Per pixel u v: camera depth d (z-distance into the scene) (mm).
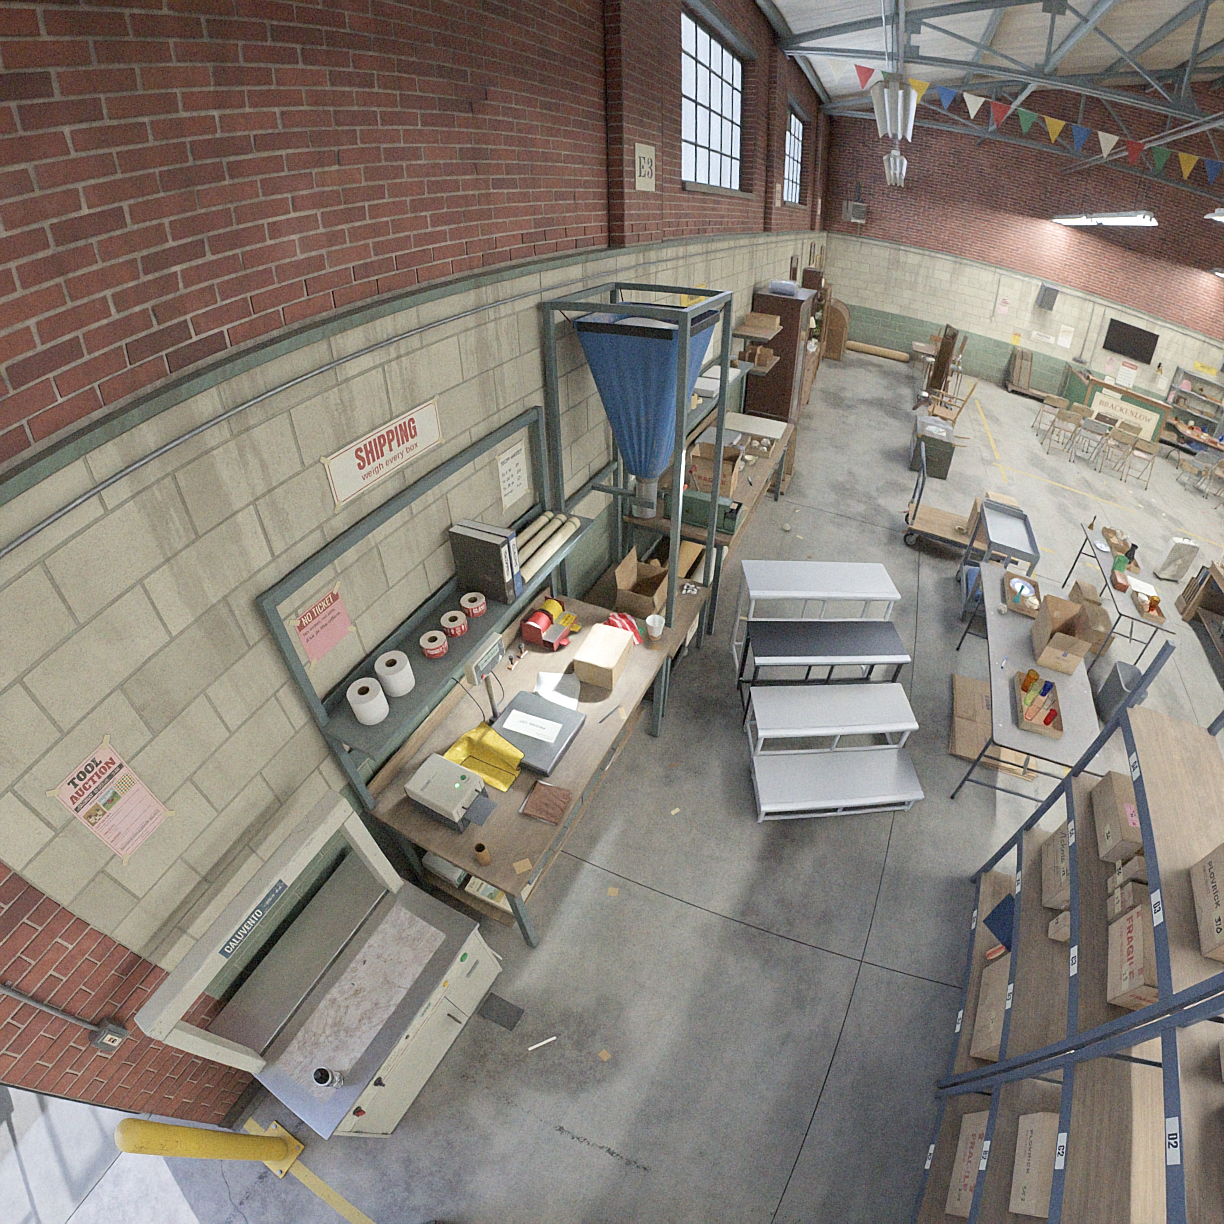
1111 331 8229
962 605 4228
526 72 1806
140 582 1177
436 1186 1620
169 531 1222
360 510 1863
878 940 2455
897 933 2467
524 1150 1775
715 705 3766
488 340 2183
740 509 3744
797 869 2829
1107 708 3316
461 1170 1687
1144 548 5276
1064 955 1716
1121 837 1521
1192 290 6787
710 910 2687
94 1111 1561
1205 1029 766
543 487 2827
